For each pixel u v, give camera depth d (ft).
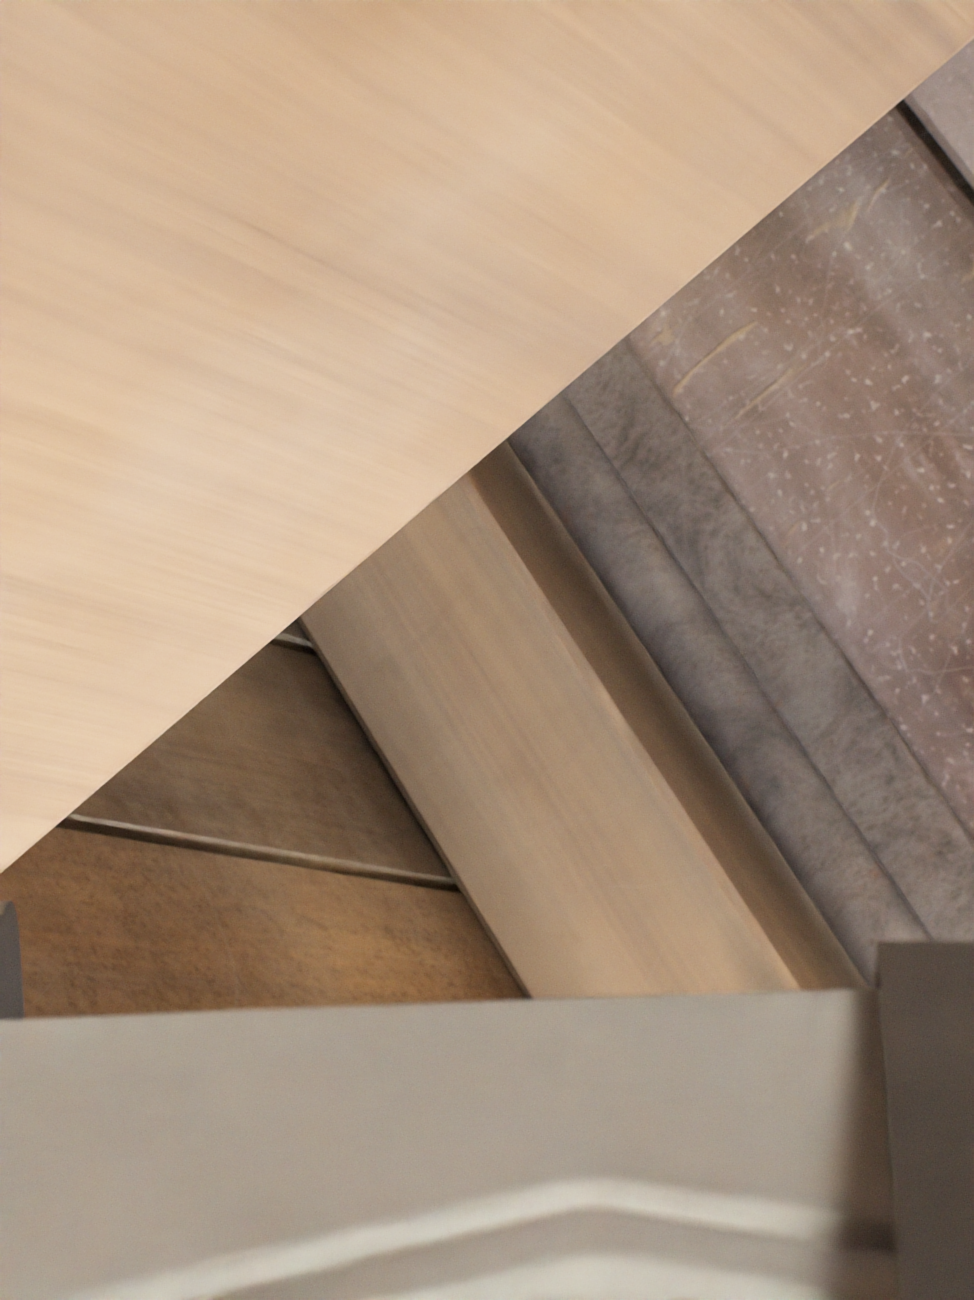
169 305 0.968
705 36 1.000
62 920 3.548
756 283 4.674
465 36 0.931
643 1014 0.296
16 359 0.949
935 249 4.545
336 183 0.961
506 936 4.513
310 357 1.038
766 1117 0.262
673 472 4.679
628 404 4.732
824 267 4.625
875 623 4.507
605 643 4.663
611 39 0.973
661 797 4.427
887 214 4.589
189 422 1.032
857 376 4.575
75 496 1.033
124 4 0.836
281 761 4.374
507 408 1.140
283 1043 0.290
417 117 0.954
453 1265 0.229
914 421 4.522
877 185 4.603
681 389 4.709
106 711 1.173
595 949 4.443
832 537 4.558
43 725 1.156
